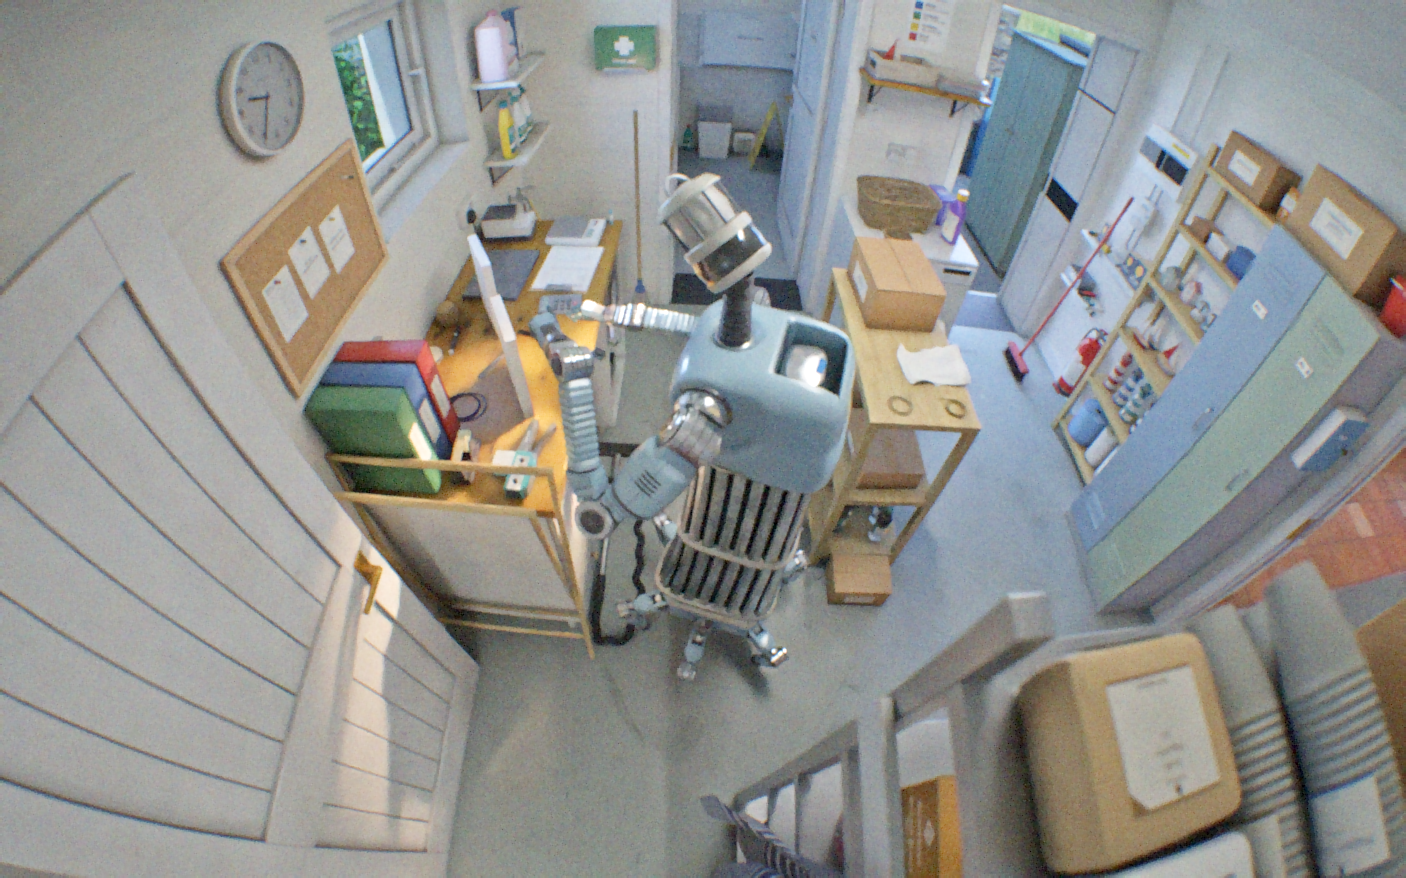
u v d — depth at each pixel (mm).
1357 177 926
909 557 2344
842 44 2318
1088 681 314
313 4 941
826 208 2840
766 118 4482
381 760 1216
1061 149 2666
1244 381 1342
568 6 2082
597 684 1989
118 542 521
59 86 408
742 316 1066
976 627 384
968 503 2524
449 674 1717
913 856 528
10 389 344
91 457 479
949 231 2399
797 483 1179
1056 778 305
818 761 778
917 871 506
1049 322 3177
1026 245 3193
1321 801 194
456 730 1716
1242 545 1586
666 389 2955
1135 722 289
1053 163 2781
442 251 1944
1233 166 1400
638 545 2340
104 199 443
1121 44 1860
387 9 1470
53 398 414
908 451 1958
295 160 1044
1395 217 801
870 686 1984
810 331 1176
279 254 1035
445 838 1523
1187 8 1534
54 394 416
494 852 1565
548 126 2480
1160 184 1958
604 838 1626
